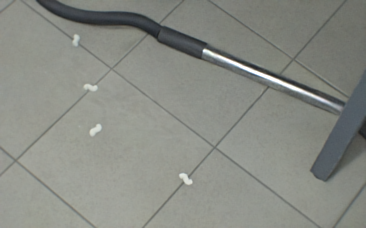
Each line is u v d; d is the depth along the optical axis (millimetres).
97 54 1608
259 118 1556
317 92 1555
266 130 1543
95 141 1505
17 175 1457
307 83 1607
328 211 1463
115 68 1593
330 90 1602
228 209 1451
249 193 1471
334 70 1629
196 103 1564
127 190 1457
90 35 1631
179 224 1429
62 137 1504
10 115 1521
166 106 1556
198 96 1573
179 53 1623
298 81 1608
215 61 1590
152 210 1440
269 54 1638
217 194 1465
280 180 1489
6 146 1486
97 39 1627
